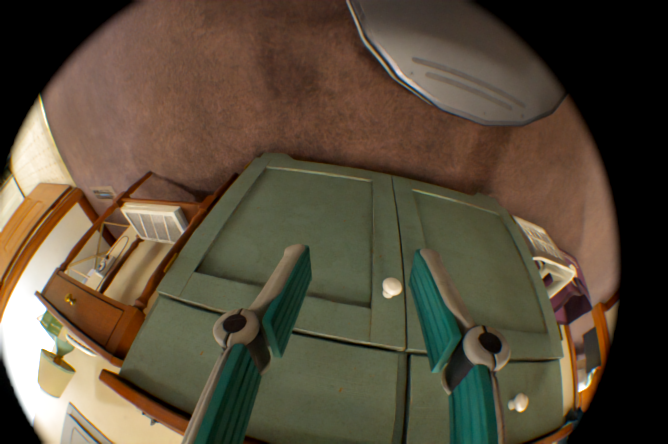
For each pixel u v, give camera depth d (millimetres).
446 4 135
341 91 517
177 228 785
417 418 239
